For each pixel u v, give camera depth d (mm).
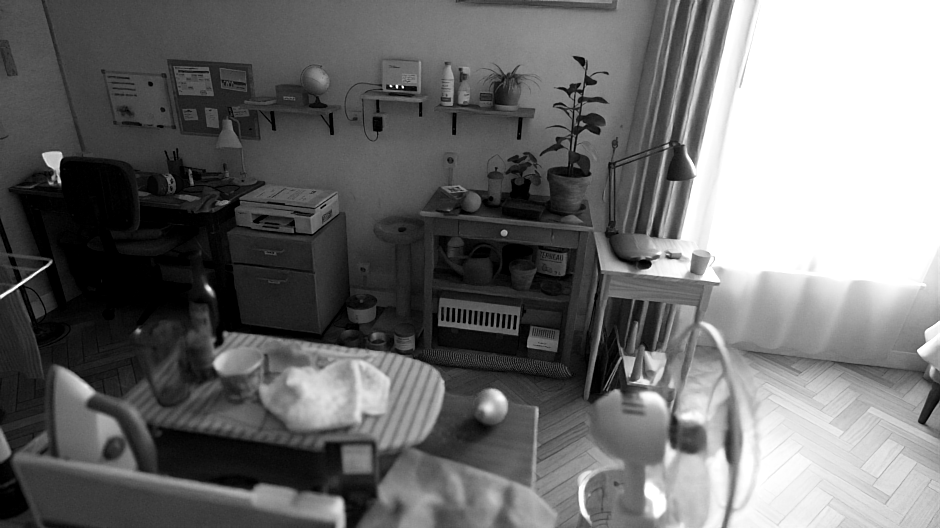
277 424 942
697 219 2564
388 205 2939
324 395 962
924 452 2259
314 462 979
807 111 2356
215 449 998
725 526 703
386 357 1144
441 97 2542
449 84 2504
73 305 3065
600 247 2392
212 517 776
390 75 2556
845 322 2751
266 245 2615
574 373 2628
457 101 2645
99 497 801
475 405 1070
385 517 866
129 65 2850
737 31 2229
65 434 824
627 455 847
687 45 2323
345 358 1133
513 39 2486
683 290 2178
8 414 2234
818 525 1897
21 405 2288
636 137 2427
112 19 2761
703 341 2951
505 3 2411
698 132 2367
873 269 2686
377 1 2515
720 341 795
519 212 2406
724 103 2327
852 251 2550
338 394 978
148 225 2786
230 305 2829
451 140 2731
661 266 2227
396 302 2991
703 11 2181
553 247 2708
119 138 3042
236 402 983
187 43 2748
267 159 2944
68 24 2811
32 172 2822
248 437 921
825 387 2650
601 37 2422
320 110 2568
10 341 1481
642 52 2420
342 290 3056
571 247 2425
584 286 2947
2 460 1131
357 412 947
